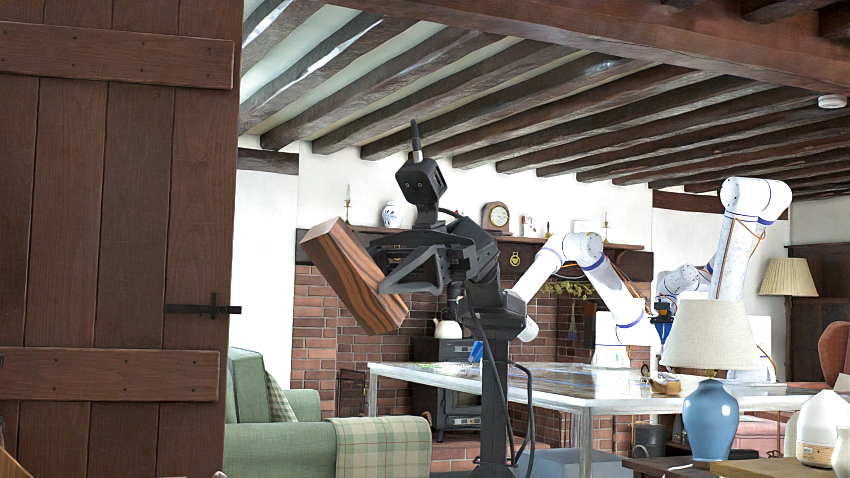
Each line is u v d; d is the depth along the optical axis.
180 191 2.420
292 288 5.851
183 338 2.397
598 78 3.828
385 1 2.579
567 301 7.546
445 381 3.958
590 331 7.144
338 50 3.559
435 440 6.586
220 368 2.410
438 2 2.600
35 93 2.365
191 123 2.438
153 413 2.369
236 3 2.483
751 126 4.809
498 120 5.147
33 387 2.295
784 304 7.381
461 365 4.584
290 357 5.820
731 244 3.770
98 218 2.375
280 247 5.832
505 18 2.697
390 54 3.880
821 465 1.809
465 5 2.630
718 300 2.750
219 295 2.422
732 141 5.400
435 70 3.786
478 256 1.104
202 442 2.389
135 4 2.430
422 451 3.688
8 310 2.317
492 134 5.186
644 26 2.868
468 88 4.069
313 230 0.954
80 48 2.373
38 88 2.369
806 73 3.213
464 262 1.004
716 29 2.983
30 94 2.362
